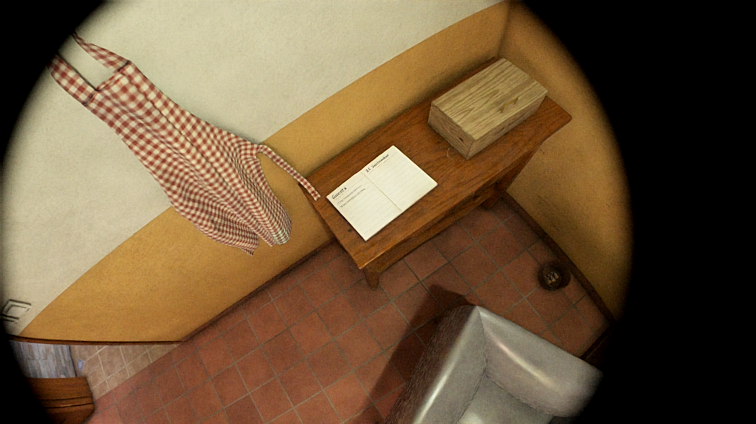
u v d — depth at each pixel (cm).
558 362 72.1
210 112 63.2
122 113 47.3
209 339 175.4
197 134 59.4
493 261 150.9
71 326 97.5
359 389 147.1
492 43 95.3
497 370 83.4
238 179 74.7
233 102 64.4
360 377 148.9
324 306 165.2
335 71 72.4
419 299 154.3
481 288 148.3
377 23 65.8
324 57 67.0
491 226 156.9
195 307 145.4
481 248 154.6
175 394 169.1
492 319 80.4
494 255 151.7
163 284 111.0
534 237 149.1
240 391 160.9
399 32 71.5
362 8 60.3
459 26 79.9
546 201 129.1
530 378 76.5
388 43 73.1
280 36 56.8
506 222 155.4
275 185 98.9
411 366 144.8
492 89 83.4
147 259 93.1
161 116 50.1
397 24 68.9
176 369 174.1
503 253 150.9
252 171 86.4
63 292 81.3
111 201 67.0
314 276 172.3
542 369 74.1
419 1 65.5
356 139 102.5
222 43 51.9
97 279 86.3
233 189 76.6
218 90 59.8
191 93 57.0
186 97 57.1
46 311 82.8
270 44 57.3
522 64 95.7
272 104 70.8
